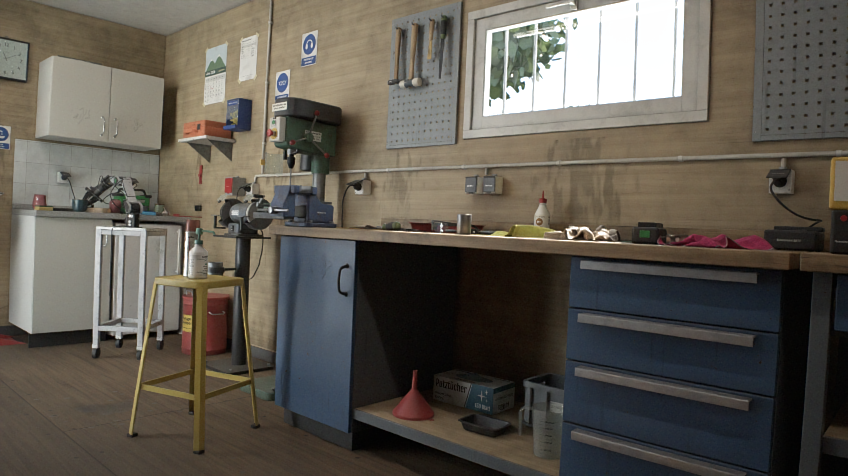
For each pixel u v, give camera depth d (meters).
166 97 4.873
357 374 2.347
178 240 4.449
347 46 3.383
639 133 2.260
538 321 2.534
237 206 3.588
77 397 2.836
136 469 2.067
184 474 2.054
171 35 4.849
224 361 3.674
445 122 2.872
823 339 1.295
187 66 4.645
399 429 2.170
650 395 1.551
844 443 1.277
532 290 2.557
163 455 2.208
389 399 2.488
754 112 1.979
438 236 1.976
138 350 3.638
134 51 4.723
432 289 2.664
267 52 3.872
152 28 4.719
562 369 2.454
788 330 1.433
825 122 1.839
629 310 1.595
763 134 1.959
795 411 1.578
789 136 1.907
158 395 2.957
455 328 2.828
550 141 2.514
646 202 2.238
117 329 3.631
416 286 2.584
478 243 1.868
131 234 3.628
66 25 4.333
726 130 2.053
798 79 1.891
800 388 1.618
